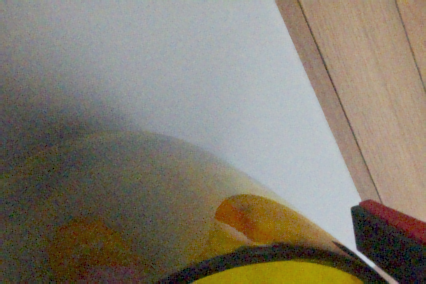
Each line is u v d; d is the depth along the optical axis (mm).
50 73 153
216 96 174
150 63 163
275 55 178
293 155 191
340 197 203
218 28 168
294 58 182
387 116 930
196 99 172
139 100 165
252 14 172
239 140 181
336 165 199
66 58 153
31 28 148
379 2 866
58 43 152
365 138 924
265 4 172
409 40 908
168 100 168
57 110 156
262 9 172
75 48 154
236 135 180
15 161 155
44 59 151
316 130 192
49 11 149
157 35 162
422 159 985
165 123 170
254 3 171
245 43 173
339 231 207
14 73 149
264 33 175
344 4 842
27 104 153
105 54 157
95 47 156
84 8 152
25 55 149
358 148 924
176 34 164
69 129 159
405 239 104
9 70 149
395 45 899
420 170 990
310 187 197
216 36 169
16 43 147
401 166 970
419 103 950
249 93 178
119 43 158
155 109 167
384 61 899
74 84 156
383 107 922
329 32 845
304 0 815
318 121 191
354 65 878
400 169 971
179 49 165
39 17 148
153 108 167
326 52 852
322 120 192
